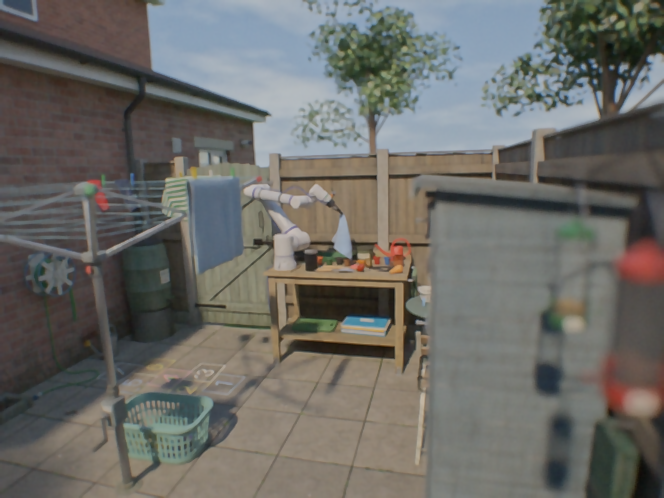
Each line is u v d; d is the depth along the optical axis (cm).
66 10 682.5
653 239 103.6
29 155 329.6
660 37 834.4
